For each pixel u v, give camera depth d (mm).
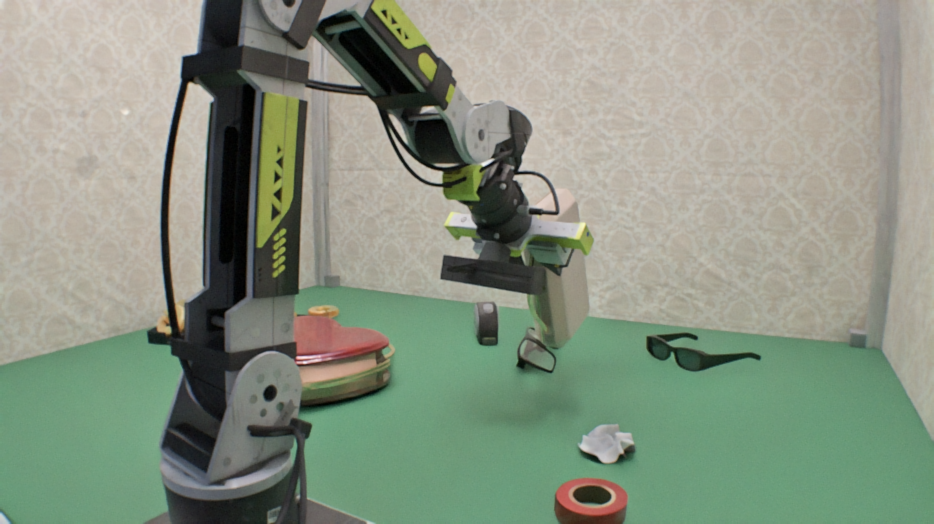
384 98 519
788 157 950
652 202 1081
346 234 1444
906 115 781
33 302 845
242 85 404
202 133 1137
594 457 587
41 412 640
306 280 1447
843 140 899
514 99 1189
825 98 904
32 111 818
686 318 1075
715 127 1006
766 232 985
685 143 1037
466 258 669
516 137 604
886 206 853
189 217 1127
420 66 478
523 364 840
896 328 792
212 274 398
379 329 1079
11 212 803
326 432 647
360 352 743
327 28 458
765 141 966
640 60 1055
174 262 1101
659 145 1061
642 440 620
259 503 357
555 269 706
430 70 489
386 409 717
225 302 409
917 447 536
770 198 975
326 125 1427
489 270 649
